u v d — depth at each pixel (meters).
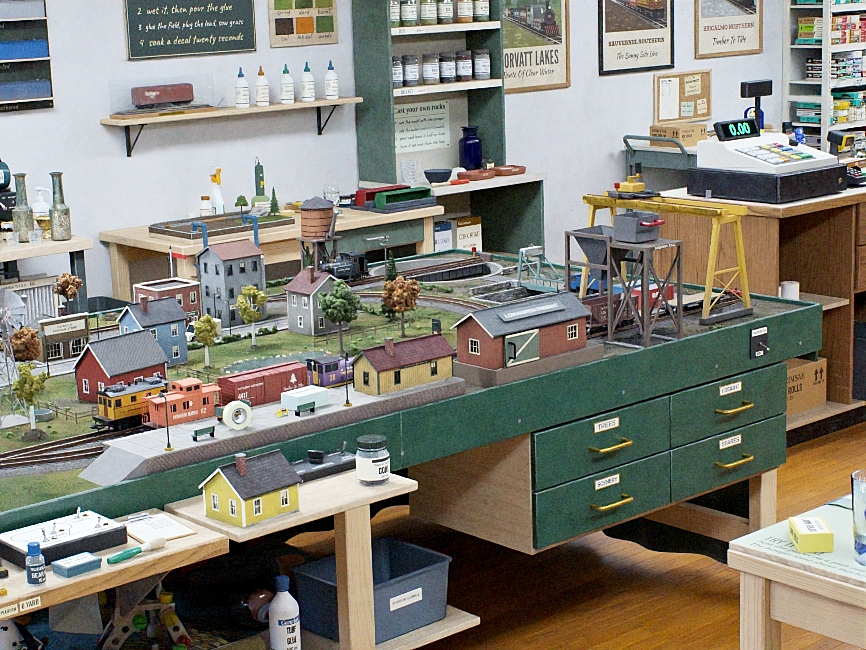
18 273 5.933
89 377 3.819
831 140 6.649
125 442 3.325
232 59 7.032
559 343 3.948
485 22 7.602
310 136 7.354
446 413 3.700
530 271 5.260
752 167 6.074
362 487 3.300
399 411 3.615
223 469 3.090
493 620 4.718
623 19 8.563
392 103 7.306
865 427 6.507
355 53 7.424
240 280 4.564
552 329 3.926
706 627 4.621
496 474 4.020
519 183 7.504
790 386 6.266
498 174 7.538
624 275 4.838
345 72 7.435
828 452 6.198
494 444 4.008
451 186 7.249
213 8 6.916
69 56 6.531
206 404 3.504
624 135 8.692
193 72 6.914
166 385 3.483
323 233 5.118
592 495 4.060
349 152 7.510
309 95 7.160
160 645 3.976
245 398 3.568
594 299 4.337
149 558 2.937
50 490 3.178
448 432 3.712
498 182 7.415
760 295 4.721
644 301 4.135
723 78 9.157
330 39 7.341
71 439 3.482
